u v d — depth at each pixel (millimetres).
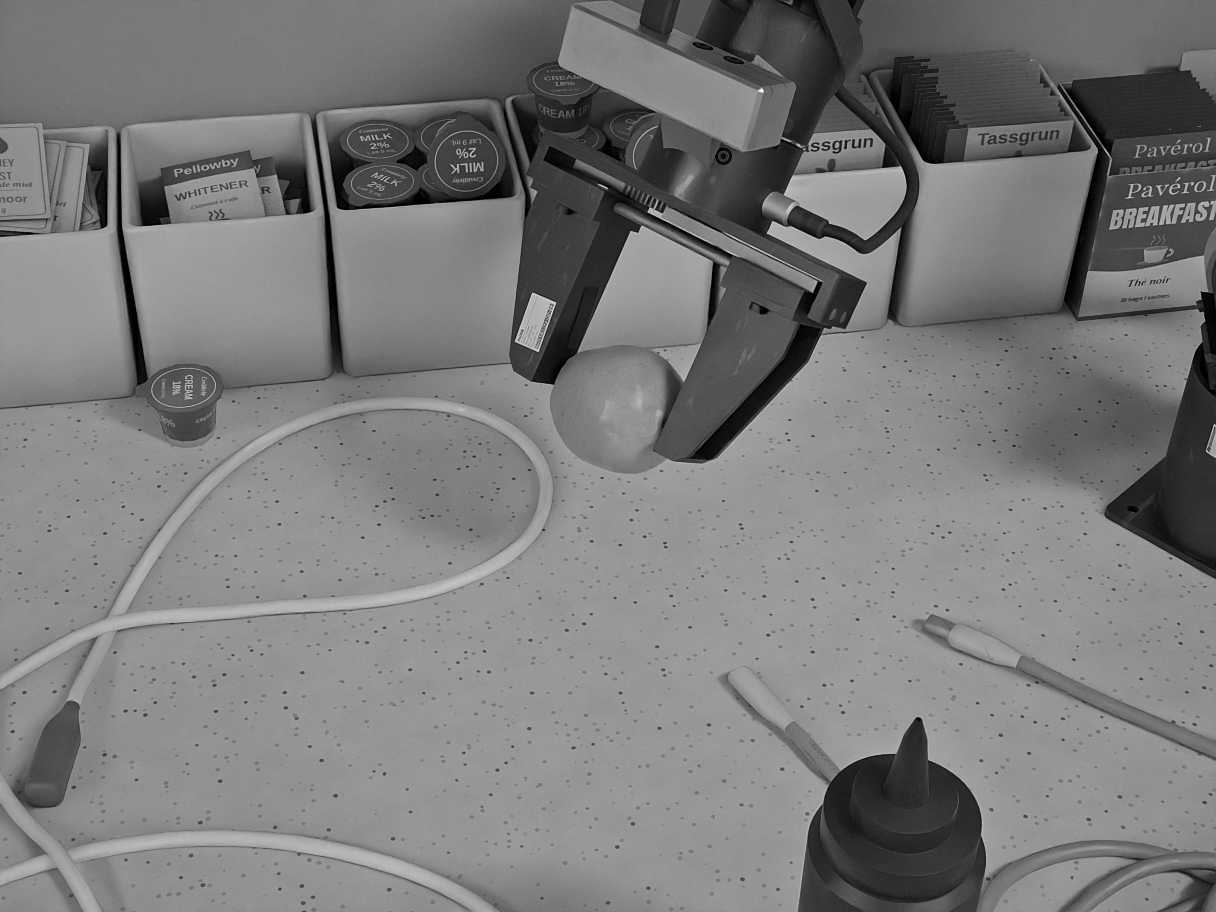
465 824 853
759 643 935
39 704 898
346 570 964
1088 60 1152
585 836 850
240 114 1081
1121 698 914
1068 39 1141
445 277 1038
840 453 1035
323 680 912
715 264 1083
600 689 911
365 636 932
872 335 1108
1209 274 951
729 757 884
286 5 1047
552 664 922
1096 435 1050
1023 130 1055
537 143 1070
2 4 1021
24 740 882
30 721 890
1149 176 1068
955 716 904
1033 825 860
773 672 921
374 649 927
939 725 900
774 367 819
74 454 1022
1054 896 833
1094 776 880
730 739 891
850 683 917
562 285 867
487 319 1060
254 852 840
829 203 1050
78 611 940
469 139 1007
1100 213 1077
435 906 822
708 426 830
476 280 1043
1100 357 1098
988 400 1069
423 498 1003
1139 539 992
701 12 1090
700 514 998
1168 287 1118
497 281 1046
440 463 1022
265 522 988
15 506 992
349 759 878
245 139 1074
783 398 1066
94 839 844
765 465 1027
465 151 1009
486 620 942
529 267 875
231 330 1037
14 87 1050
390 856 833
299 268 1020
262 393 1060
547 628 939
